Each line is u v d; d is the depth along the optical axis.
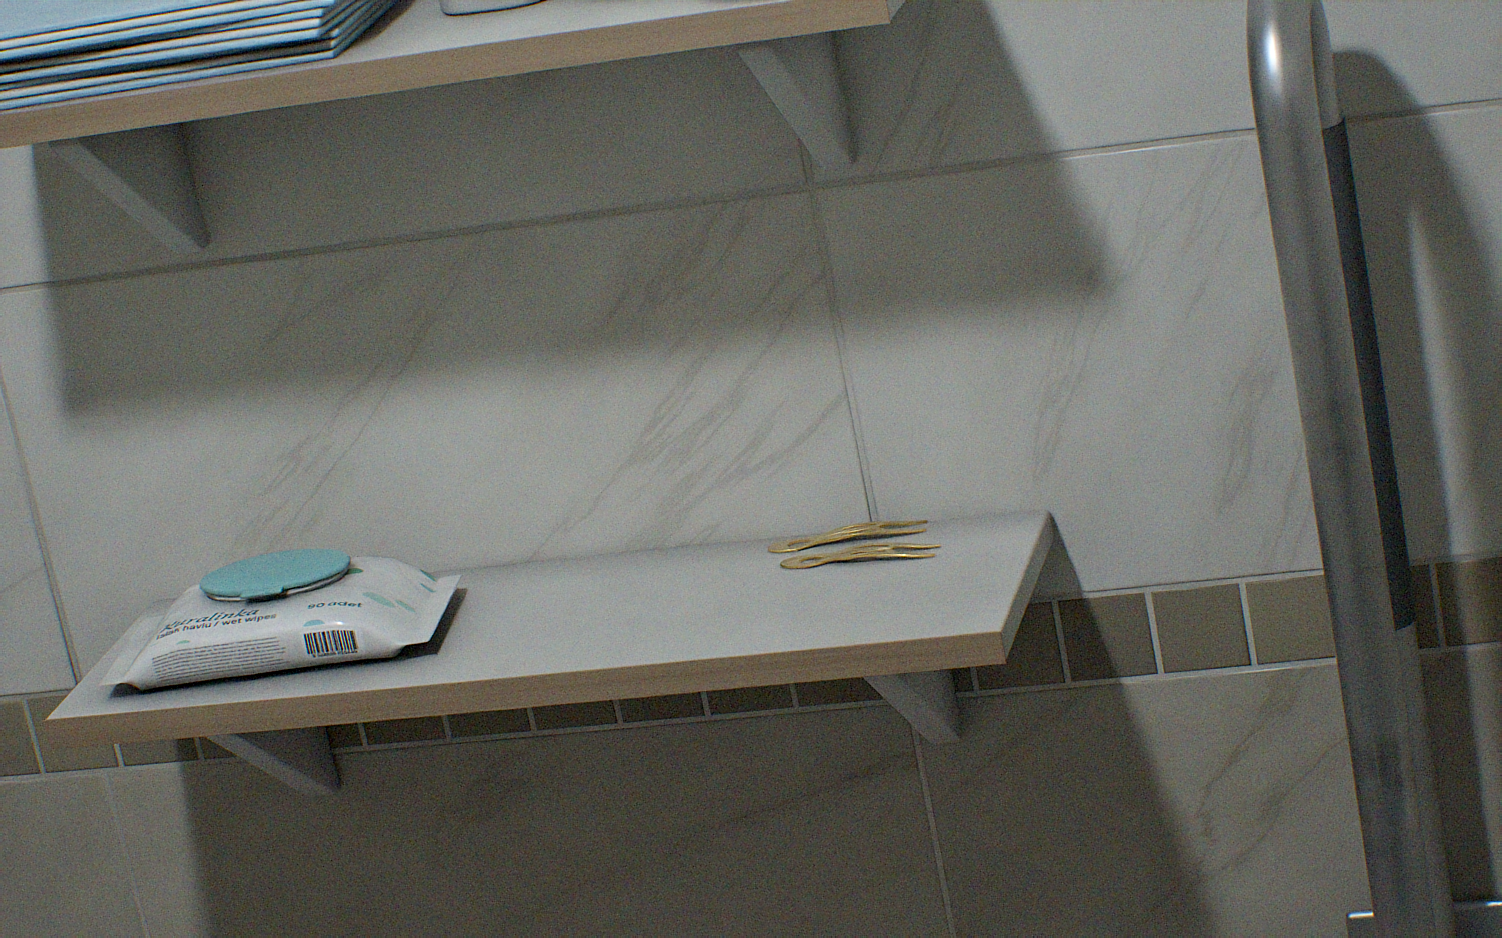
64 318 2.246
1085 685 2.190
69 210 2.220
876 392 2.154
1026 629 2.185
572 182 2.149
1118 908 2.234
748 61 1.963
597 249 2.160
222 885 2.358
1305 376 1.934
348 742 2.303
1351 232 2.009
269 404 2.237
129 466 2.270
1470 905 2.176
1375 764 1.997
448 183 2.165
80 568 2.301
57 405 2.266
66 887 2.383
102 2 2.033
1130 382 2.121
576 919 2.313
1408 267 2.064
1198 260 2.088
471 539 2.239
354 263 2.194
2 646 2.332
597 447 2.202
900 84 2.089
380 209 2.179
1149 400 2.122
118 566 2.295
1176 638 2.168
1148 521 2.147
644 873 2.292
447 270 2.184
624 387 2.186
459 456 2.222
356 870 2.333
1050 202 2.094
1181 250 2.088
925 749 2.225
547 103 2.136
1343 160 1.998
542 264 2.170
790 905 2.279
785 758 2.245
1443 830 2.174
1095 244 2.097
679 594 2.134
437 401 2.213
